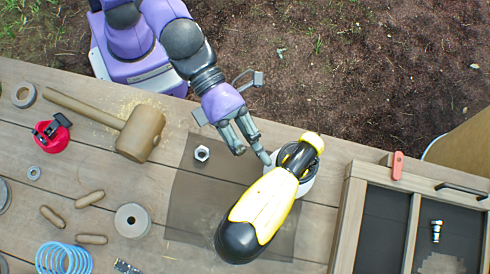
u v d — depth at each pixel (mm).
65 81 921
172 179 874
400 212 862
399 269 822
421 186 861
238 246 587
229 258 604
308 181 795
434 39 2038
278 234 857
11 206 818
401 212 863
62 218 823
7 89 901
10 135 867
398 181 860
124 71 1222
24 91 904
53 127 837
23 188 833
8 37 1816
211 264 826
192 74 675
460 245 850
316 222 873
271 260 838
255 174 893
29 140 868
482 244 848
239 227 593
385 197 904
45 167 853
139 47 1192
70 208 832
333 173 911
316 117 1824
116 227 786
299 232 863
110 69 1221
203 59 678
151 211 848
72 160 865
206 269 821
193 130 912
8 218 809
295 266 838
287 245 851
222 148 905
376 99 1883
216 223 852
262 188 643
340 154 926
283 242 852
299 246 853
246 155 905
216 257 831
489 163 1247
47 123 862
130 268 804
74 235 815
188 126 914
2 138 863
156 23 671
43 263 789
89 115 863
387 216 857
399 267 824
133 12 1064
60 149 856
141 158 825
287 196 651
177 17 677
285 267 836
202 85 677
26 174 844
